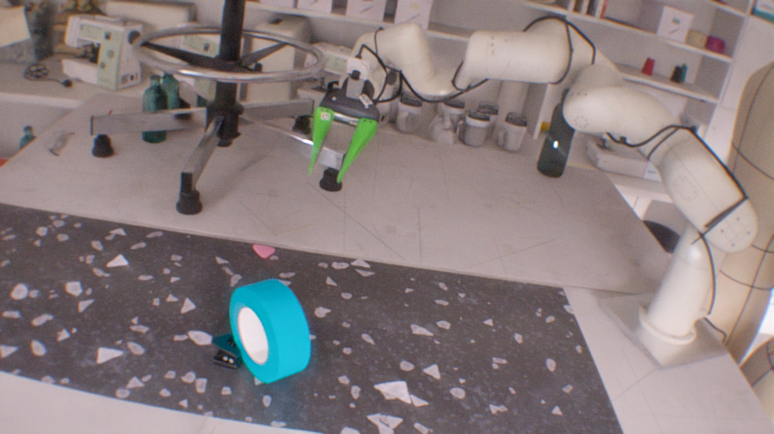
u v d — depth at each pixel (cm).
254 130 136.4
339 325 95.1
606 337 104.8
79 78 250.6
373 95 107.3
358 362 88.3
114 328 83.8
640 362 99.6
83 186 118.5
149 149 139.6
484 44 98.8
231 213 120.0
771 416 96.2
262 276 102.9
